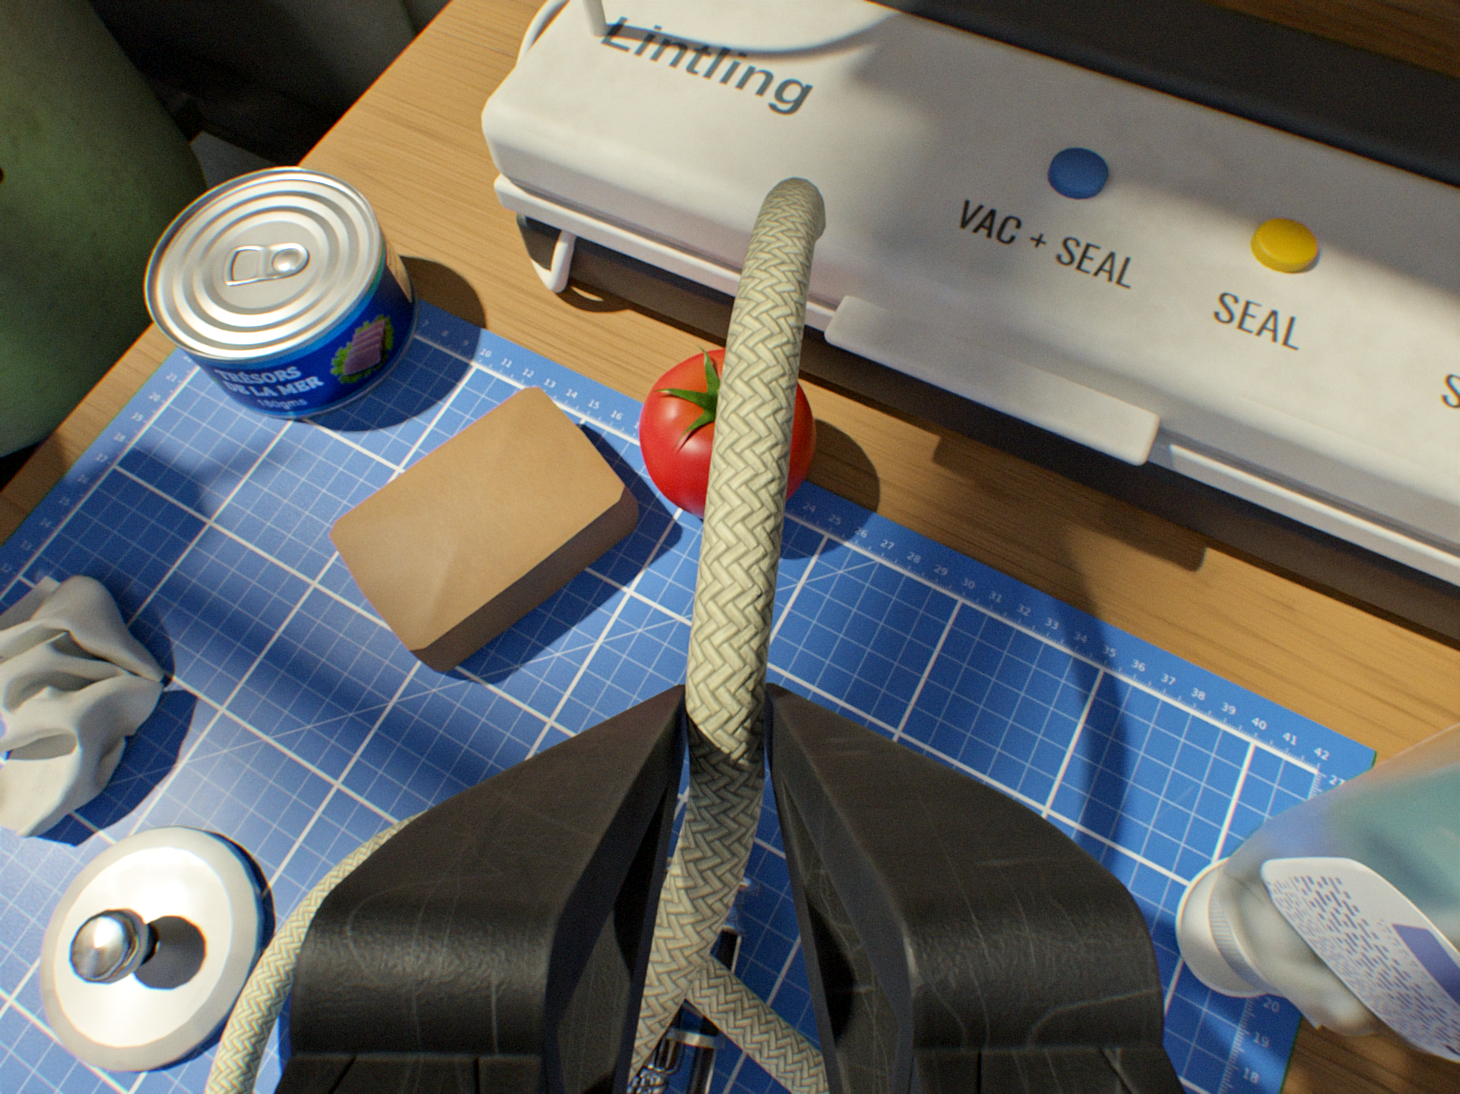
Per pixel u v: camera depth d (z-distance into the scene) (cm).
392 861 7.6
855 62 28.5
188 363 34.8
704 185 26.8
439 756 28.6
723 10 29.7
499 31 41.7
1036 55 28.6
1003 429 30.0
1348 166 26.2
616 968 10.4
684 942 14.2
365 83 56.9
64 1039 25.3
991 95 27.8
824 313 28.7
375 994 6.6
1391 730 28.1
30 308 43.6
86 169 43.8
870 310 27.0
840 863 8.9
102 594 29.5
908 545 30.8
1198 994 25.2
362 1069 6.5
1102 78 28.0
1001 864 7.6
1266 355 23.8
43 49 40.7
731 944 25.0
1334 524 25.7
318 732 29.0
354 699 29.4
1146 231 25.5
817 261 26.6
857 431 32.8
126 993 25.4
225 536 31.8
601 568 30.8
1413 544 25.0
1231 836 26.8
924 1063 6.6
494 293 35.8
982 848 7.9
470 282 36.1
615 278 33.3
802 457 28.3
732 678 12.6
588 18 28.8
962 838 8.1
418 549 28.3
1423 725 28.1
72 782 26.8
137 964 24.5
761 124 27.5
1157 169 26.4
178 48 65.2
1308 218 25.5
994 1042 6.6
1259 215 25.6
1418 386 23.3
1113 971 6.7
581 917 7.6
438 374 34.1
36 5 40.4
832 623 29.8
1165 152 26.6
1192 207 25.8
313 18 53.6
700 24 29.4
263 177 33.2
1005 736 28.2
